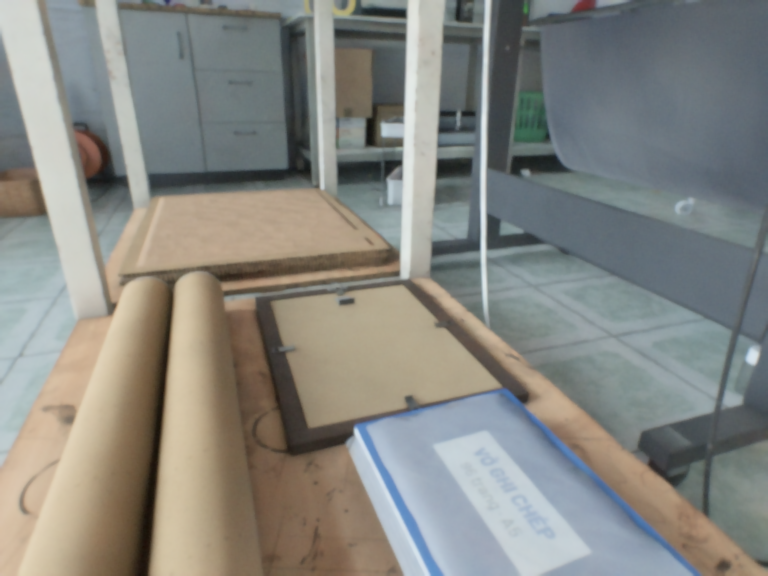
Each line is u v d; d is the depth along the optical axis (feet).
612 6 3.200
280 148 8.422
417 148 2.453
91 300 2.190
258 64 7.832
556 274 4.635
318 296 2.384
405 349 1.923
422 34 2.257
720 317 2.416
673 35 2.878
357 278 2.759
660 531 1.195
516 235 4.902
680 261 2.592
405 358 1.860
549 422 1.574
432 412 1.382
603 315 3.819
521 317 3.761
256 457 1.405
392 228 6.012
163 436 1.254
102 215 6.346
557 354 3.250
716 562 1.120
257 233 3.097
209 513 0.971
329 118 4.365
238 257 2.670
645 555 0.971
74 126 8.451
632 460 1.420
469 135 9.093
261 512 1.227
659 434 2.120
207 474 1.066
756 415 2.256
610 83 3.442
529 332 3.534
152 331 1.716
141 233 3.066
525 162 11.399
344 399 1.612
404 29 7.787
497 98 4.178
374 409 1.566
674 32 2.866
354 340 1.983
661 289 2.725
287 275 2.729
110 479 1.061
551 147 9.542
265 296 2.359
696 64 2.802
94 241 2.149
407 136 2.502
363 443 1.266
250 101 7.990
